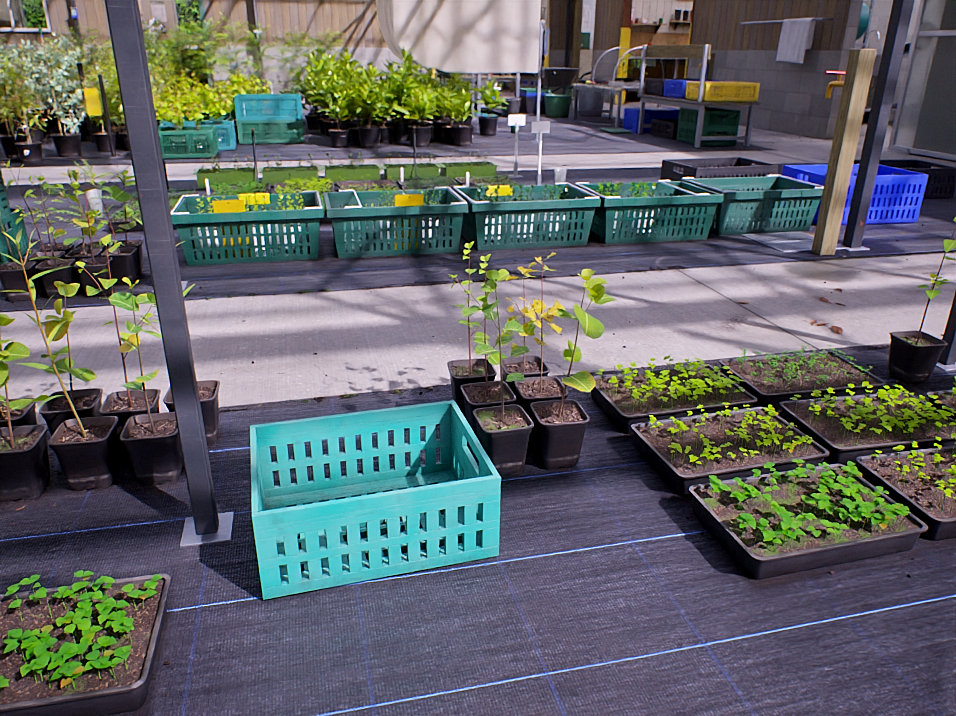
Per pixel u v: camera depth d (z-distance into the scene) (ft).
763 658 3.471
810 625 3.677
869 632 3.633
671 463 4.841
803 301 8.564
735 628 3.655
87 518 4.447
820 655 3.491
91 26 40.850
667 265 9.944
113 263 8.738
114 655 3.139
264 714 3.148
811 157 20.859
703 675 3.372
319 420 4.526
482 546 4.074
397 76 22.322
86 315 7.849
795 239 11.394
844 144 9.936
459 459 4.684
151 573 3.989
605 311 8.151
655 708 3.199
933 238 11.626
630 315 8.035
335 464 4.678
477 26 24.176
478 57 24.604
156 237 3.596
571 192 11.535
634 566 4.091
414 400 6.012
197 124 19.624
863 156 10.496
